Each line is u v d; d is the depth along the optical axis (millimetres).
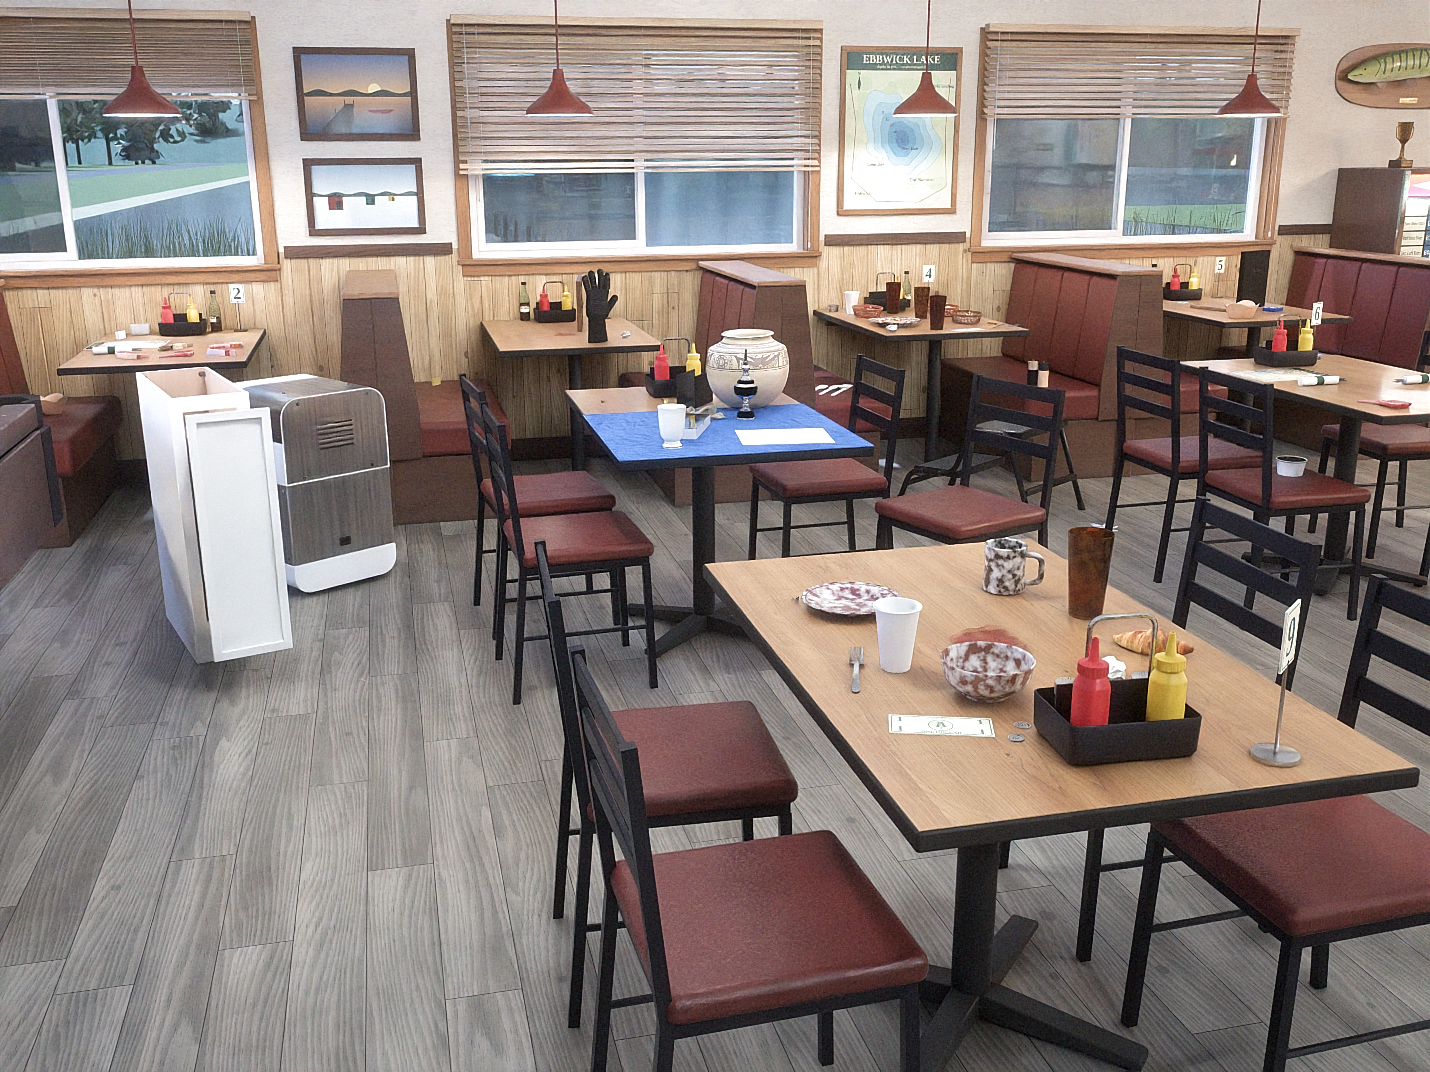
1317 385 4888
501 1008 2581
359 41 6421
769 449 3896
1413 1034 2489
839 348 7411
